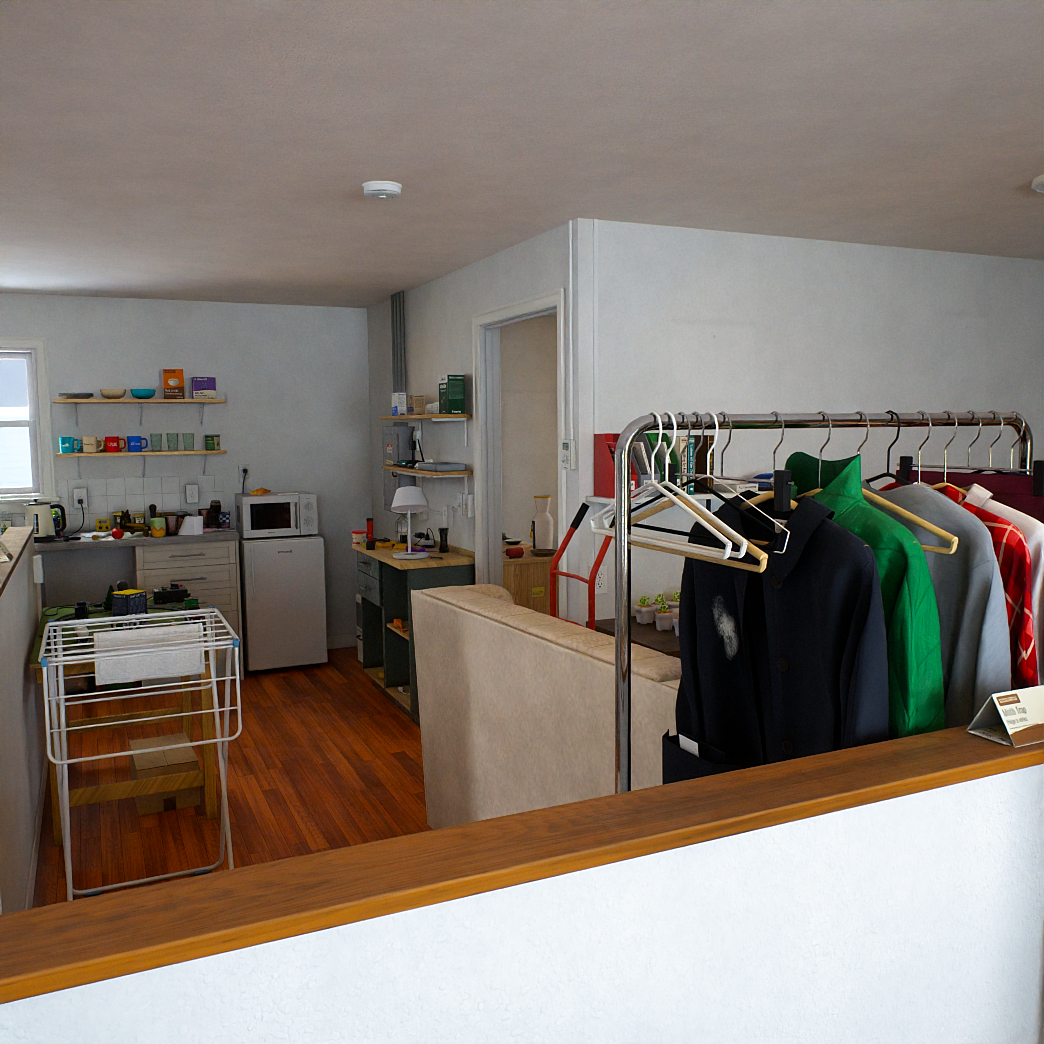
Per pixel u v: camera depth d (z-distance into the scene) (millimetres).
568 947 1012
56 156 2818
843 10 1870
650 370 3928
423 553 4981
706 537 1478
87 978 801
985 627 1475
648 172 3065
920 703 1432
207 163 2909
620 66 2151
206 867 3314
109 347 5886
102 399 5667
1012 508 1607
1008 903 1304
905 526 1606
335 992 907
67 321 5777
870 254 4365
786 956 1142
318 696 5462
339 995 909
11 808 2677
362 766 4333
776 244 4140
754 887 1112
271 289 5596
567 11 1862
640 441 3867
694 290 3984
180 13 1853
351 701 5356
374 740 4689
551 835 1036
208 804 3750
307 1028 898
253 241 4141
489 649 2576
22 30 1925
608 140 2714
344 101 2365
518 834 1039
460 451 5034
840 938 1177
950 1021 1274
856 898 1183
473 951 965
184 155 2821
